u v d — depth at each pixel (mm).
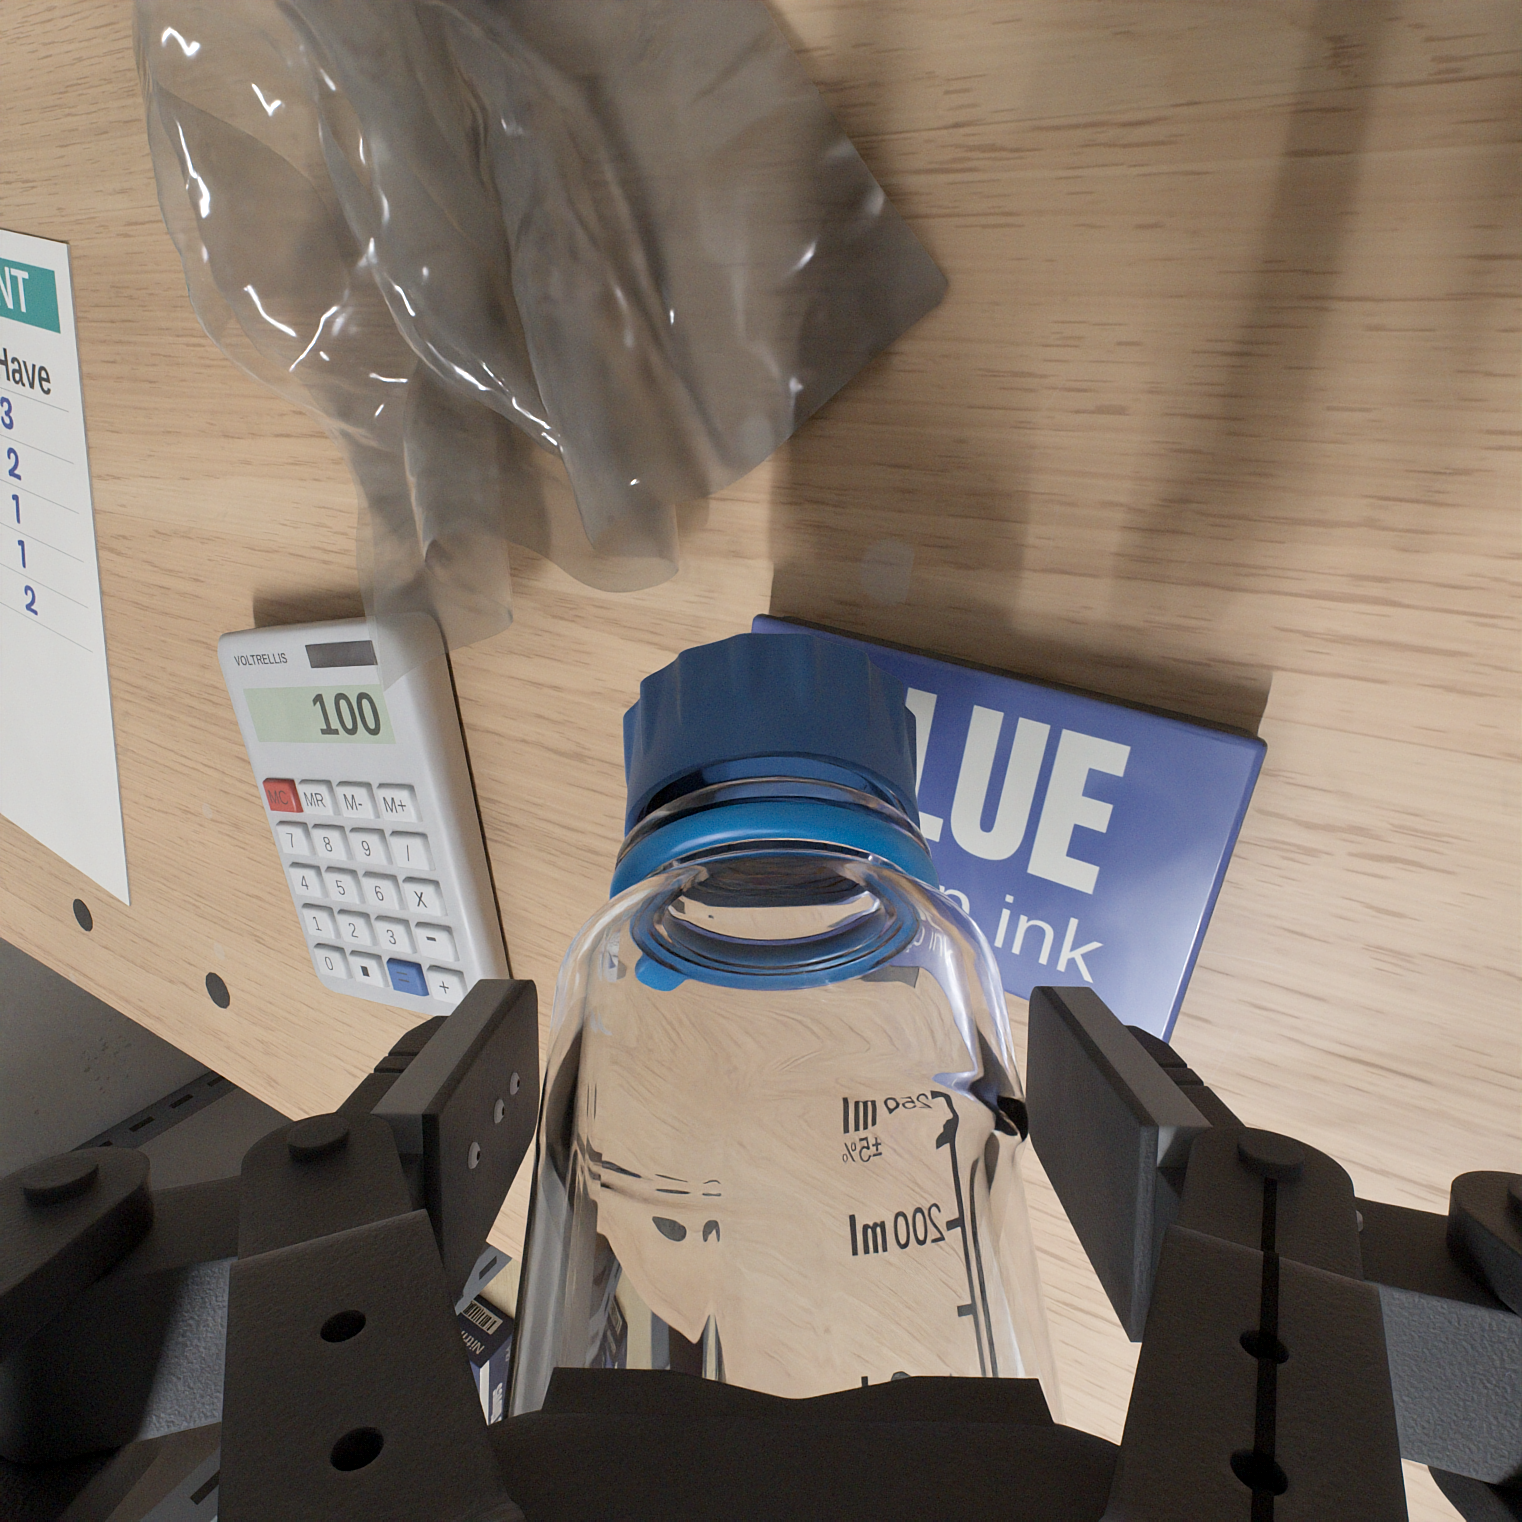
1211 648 187
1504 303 152
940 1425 54
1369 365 163
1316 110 158
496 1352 977
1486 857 173
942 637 215
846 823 132
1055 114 177
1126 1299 90
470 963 313
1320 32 155
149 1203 77
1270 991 198
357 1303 55
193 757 395
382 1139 82
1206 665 188
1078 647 200
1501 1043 179
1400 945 183
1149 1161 87
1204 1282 57
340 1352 52
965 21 181
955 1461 52
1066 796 194
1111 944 197
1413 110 152
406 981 331
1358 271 161
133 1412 73
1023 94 179
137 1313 72
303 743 322
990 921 210
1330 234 161
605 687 270
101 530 387
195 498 348
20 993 794
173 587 370
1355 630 174
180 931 441
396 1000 342
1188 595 187
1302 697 181
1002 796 201
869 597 221
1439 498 163
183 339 328
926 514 209
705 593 244
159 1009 474
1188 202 170
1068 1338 246
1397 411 163
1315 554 174
